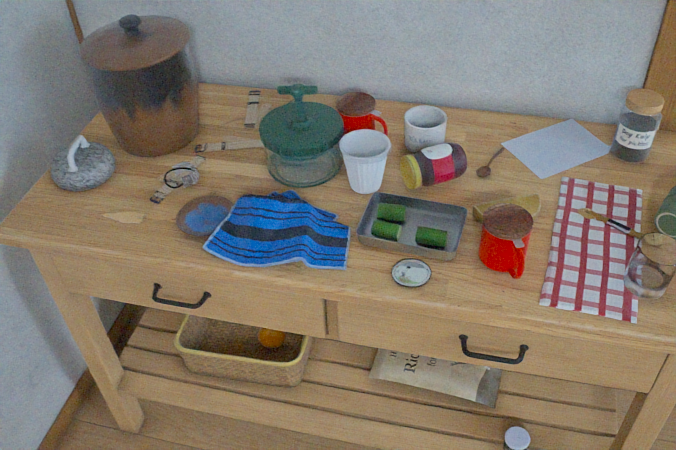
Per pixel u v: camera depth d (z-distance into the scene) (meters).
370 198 1.369
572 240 1.295
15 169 1.626
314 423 1.712
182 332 1.808
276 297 1.341
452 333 1.283
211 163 1.531
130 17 1.420
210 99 1.732
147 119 1.460
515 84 1.582
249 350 1.880
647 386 1.250
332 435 1.686
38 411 1.846
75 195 1.468
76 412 2.023
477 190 1.421
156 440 1.945
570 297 1.190
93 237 1.365
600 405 1.710
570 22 1.448
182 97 1.480
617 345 1.194
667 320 1.146
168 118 1.479
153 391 1.802
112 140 1.617
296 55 1.677
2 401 1.689
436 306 1.201
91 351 1.691
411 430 1.685
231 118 1.662
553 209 1.368
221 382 1.815
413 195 1.418
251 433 1.950
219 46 1.714
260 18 1.631
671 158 1.474
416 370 1.735
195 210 1.399
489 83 1.598
